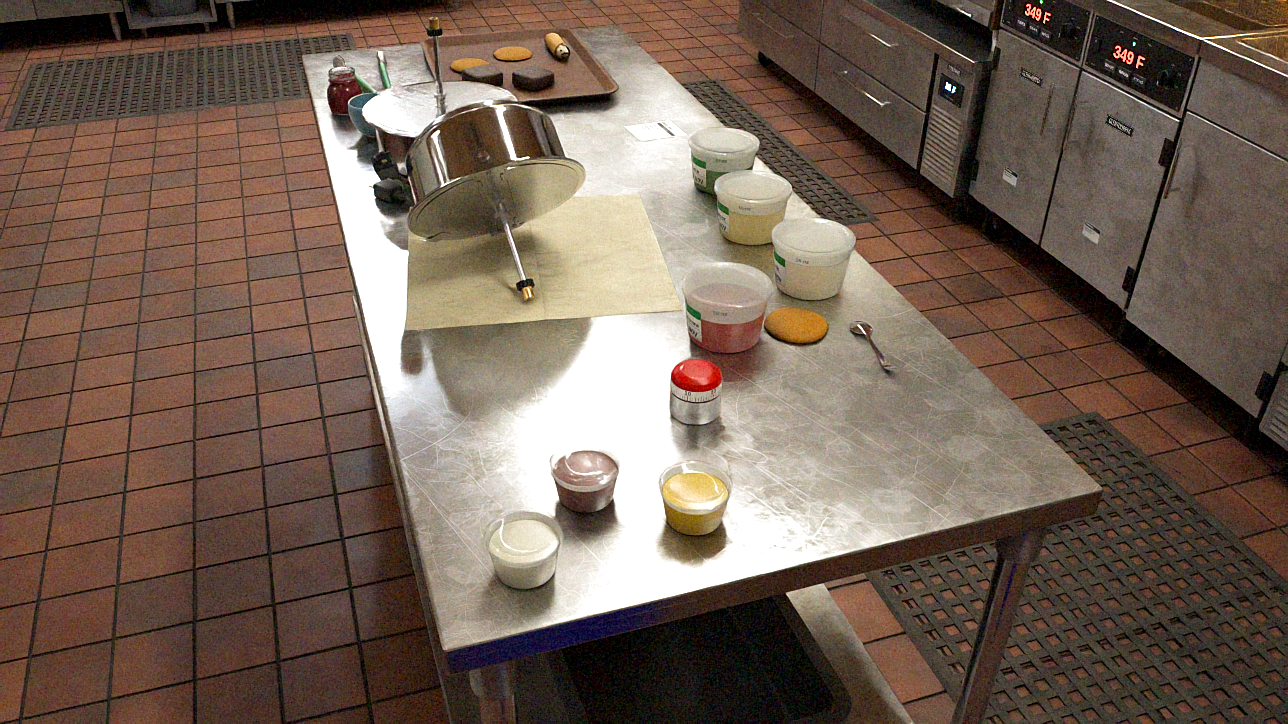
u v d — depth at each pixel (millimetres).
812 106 4689
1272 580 2347
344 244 1689
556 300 1541
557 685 1589
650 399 1348
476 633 1030
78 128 4387
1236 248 2592
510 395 1351
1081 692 2090
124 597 2264
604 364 1411
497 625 1039
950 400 1356
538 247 1670
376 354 1422
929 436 1294
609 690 1737
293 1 5918
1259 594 2319
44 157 4143
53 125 4406
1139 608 2276
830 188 3996
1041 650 2178
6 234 3613
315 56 2408
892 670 2138
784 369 1407
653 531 1151
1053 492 1212
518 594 1073
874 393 1366
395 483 2157
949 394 1366
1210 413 2867
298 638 2183
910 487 1216
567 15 5747
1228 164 2572
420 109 1826
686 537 1144
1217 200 2623
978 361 3058
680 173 1910
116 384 2904
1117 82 2874
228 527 2449
